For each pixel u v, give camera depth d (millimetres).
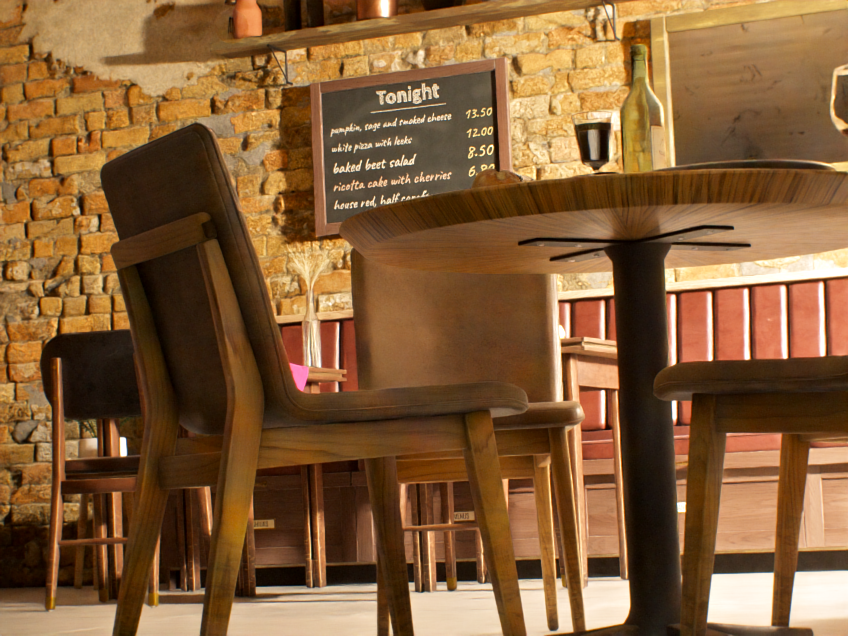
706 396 2954
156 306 3317
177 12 8600
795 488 3873
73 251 8750
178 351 3283
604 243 3500
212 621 2992
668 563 3482
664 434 3503
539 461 4355
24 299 8849
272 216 8379
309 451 3105
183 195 3103
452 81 8025
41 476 8743
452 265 3786
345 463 7488
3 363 8869
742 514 6904
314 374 7223
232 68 8485
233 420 3048
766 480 6871
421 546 6598
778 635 3613
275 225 8373
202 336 3186
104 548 6908
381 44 8224
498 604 3228
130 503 8213
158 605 6533
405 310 4473
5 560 8765
